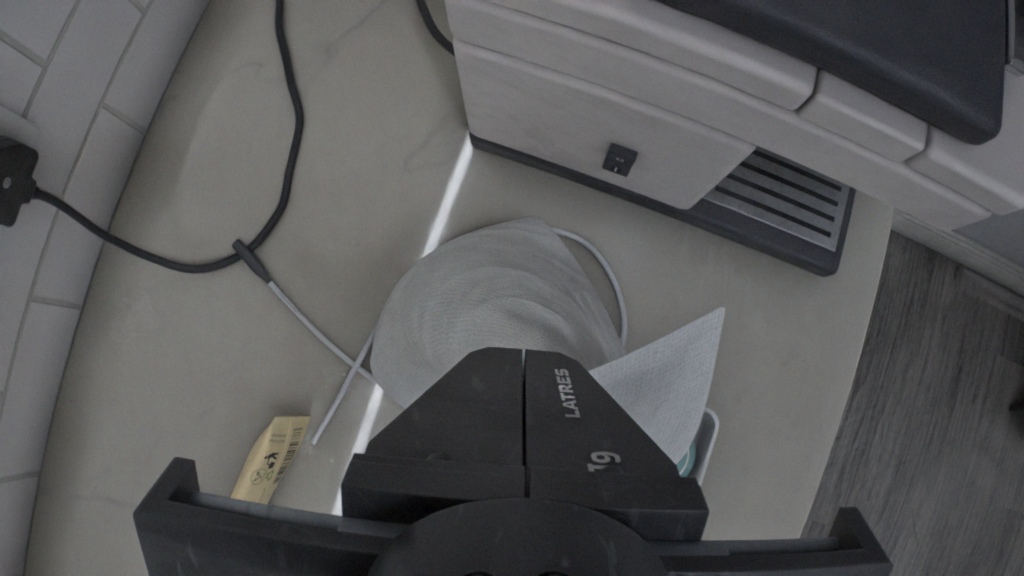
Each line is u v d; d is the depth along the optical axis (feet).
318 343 1.591
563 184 1.622
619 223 1.610
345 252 1.613
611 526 0.354
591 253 1.604
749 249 1.599
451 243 1.403
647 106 1.054
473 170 1.629
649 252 1.602
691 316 1.584
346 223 1.621
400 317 1.348
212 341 1.595
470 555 0.318
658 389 0.860
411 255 1.610
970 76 0.714
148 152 1.652
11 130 1.102
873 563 0.376
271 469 1.420
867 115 0.791
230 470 1.561
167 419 1.576
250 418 1.574
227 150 1.647
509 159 1.631
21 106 1.137
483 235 1.421
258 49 1.676
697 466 1.482
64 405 1.583
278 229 1.622
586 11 0.822
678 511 0.403
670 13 0.807
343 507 0.408
